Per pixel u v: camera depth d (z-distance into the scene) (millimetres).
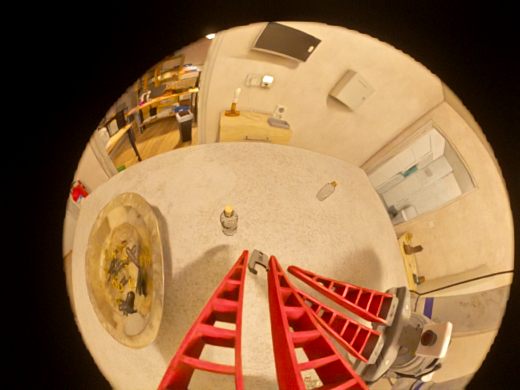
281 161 441
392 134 841
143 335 94
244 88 329
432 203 1877
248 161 379
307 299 106
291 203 396
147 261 148
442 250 793
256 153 405
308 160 517
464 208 404
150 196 210
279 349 50
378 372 64
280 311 61
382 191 2920
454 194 1131
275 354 53
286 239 354
